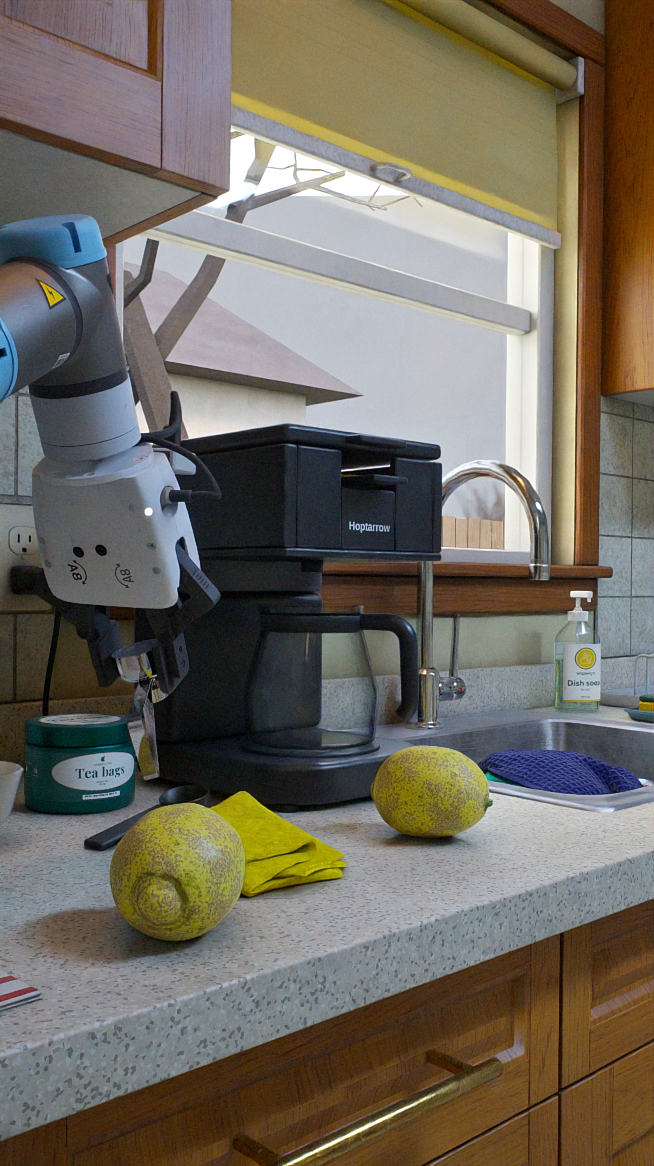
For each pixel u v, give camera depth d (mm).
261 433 907
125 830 794
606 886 752
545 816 905
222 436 949
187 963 550
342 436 927
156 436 713
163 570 686
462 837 828
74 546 694
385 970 600
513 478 1310
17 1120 448
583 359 1778
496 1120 741
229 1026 525
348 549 938
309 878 693
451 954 638
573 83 1761
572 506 1791
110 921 616
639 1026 867
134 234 1004
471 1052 729
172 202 918
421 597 1425
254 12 1340
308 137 1390
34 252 595
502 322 1749
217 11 881
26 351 549
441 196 1569
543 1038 777
